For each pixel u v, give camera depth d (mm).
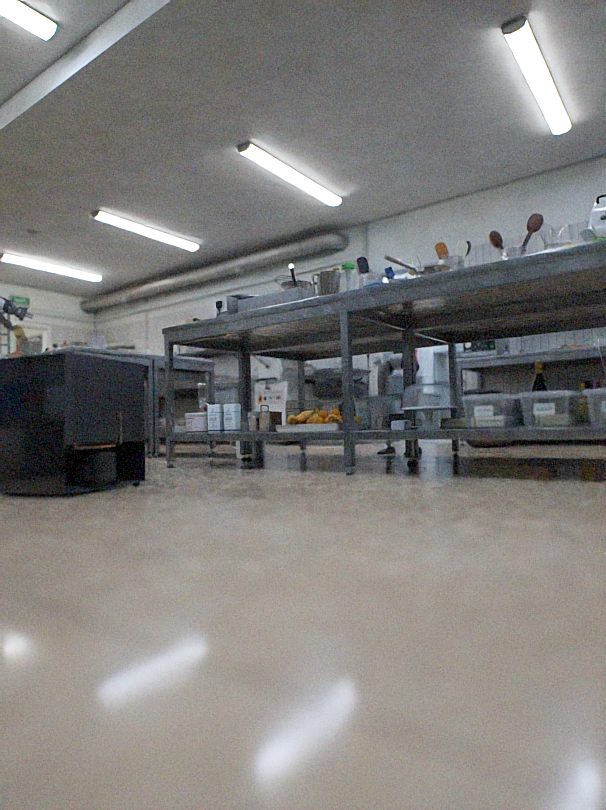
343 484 2053
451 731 395
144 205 5954
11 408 1932
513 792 328
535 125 4535
